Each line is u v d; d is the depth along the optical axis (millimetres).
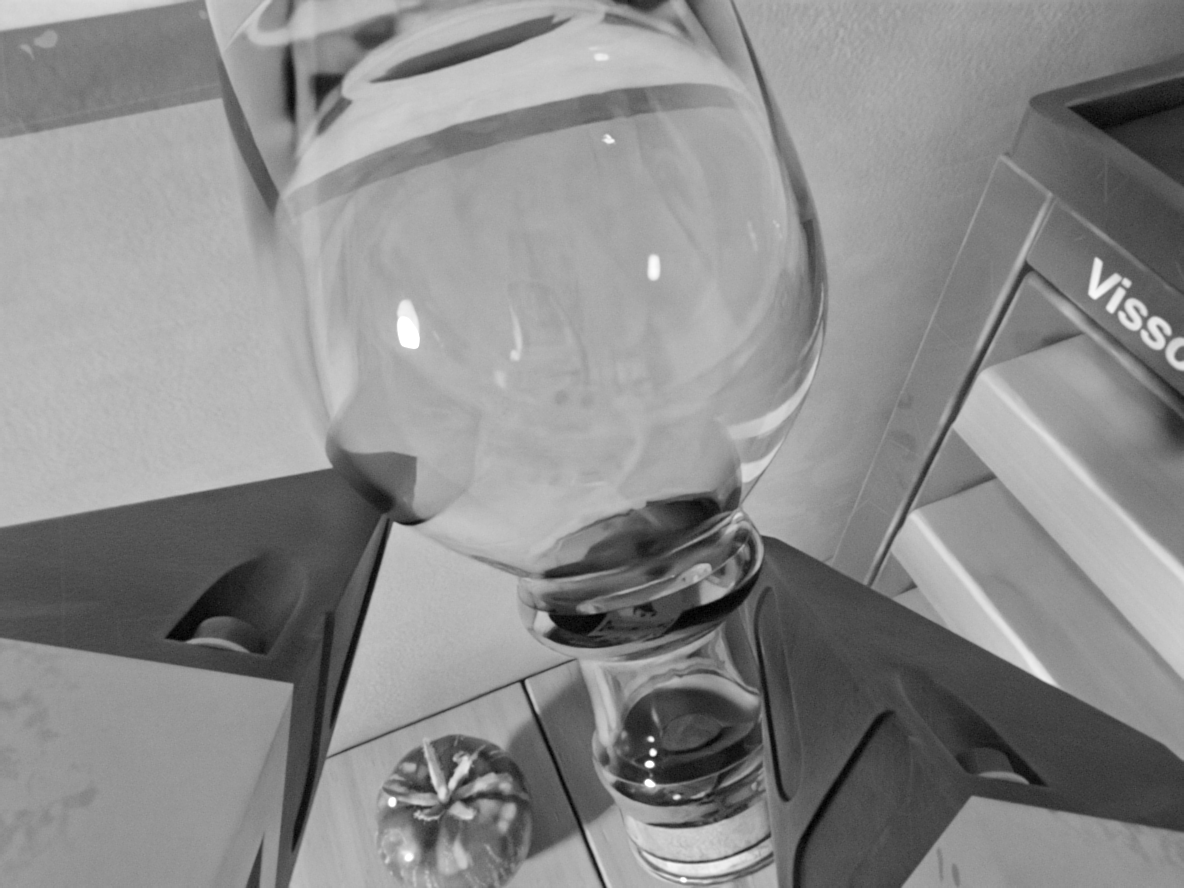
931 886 72
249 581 82
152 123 173
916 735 80
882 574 372
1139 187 211
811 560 126
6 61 156
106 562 77
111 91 166
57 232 180
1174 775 84
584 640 102
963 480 304
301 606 77
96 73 163
